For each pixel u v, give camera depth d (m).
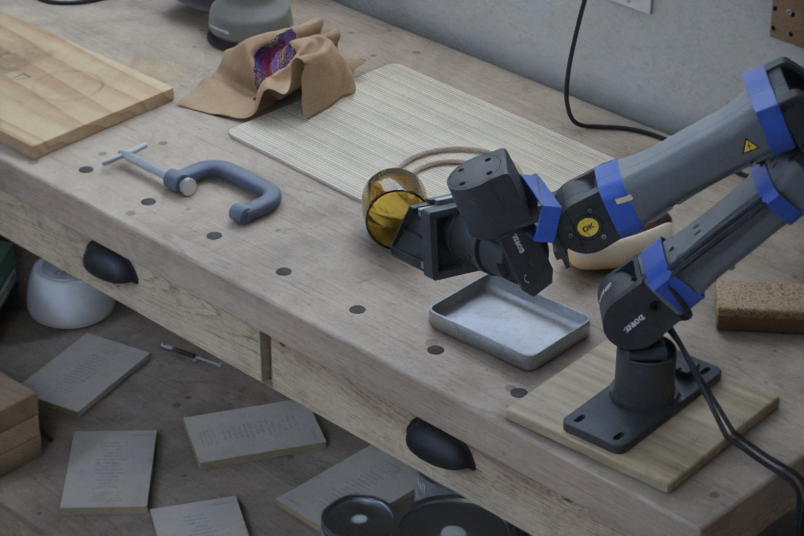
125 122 2.817
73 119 2.782
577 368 2.288
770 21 2.633
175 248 2.533
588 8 2.837
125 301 2.753
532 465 2.211
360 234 2.562
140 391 3.460
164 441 3.340
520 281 2.119
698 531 2.073
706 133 2.062
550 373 2.303
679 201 2.092
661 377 2.185
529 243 2.113
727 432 2.159
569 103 2.867
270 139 2.766
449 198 2.201
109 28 3.074
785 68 2.077
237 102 2.852
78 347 3.551
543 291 2.450
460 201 2.087
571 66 2.744
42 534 3.153
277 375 2.574
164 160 2.725
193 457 3.303
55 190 2.667
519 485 2.328
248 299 2.460
